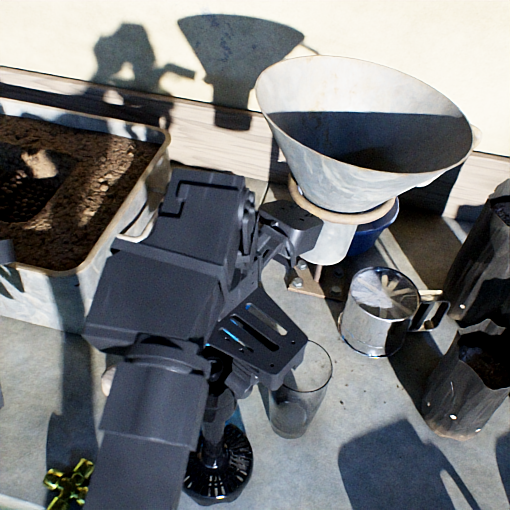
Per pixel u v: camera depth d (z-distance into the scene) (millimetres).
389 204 485
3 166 846
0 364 679
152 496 222
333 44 800
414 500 586
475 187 888
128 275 260
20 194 814
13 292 673
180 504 568
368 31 773
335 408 662
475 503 588
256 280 380
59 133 872
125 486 223
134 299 254
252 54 845
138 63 909
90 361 690
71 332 713
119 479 225
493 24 724
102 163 815
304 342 355
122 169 804
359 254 866
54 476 561
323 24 782
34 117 894
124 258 265
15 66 980
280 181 984
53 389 658
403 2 732
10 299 689
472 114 826
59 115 877
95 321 249
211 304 285
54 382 665
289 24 795
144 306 252
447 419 606
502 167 848
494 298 703
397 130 510
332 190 428
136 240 707
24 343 704
